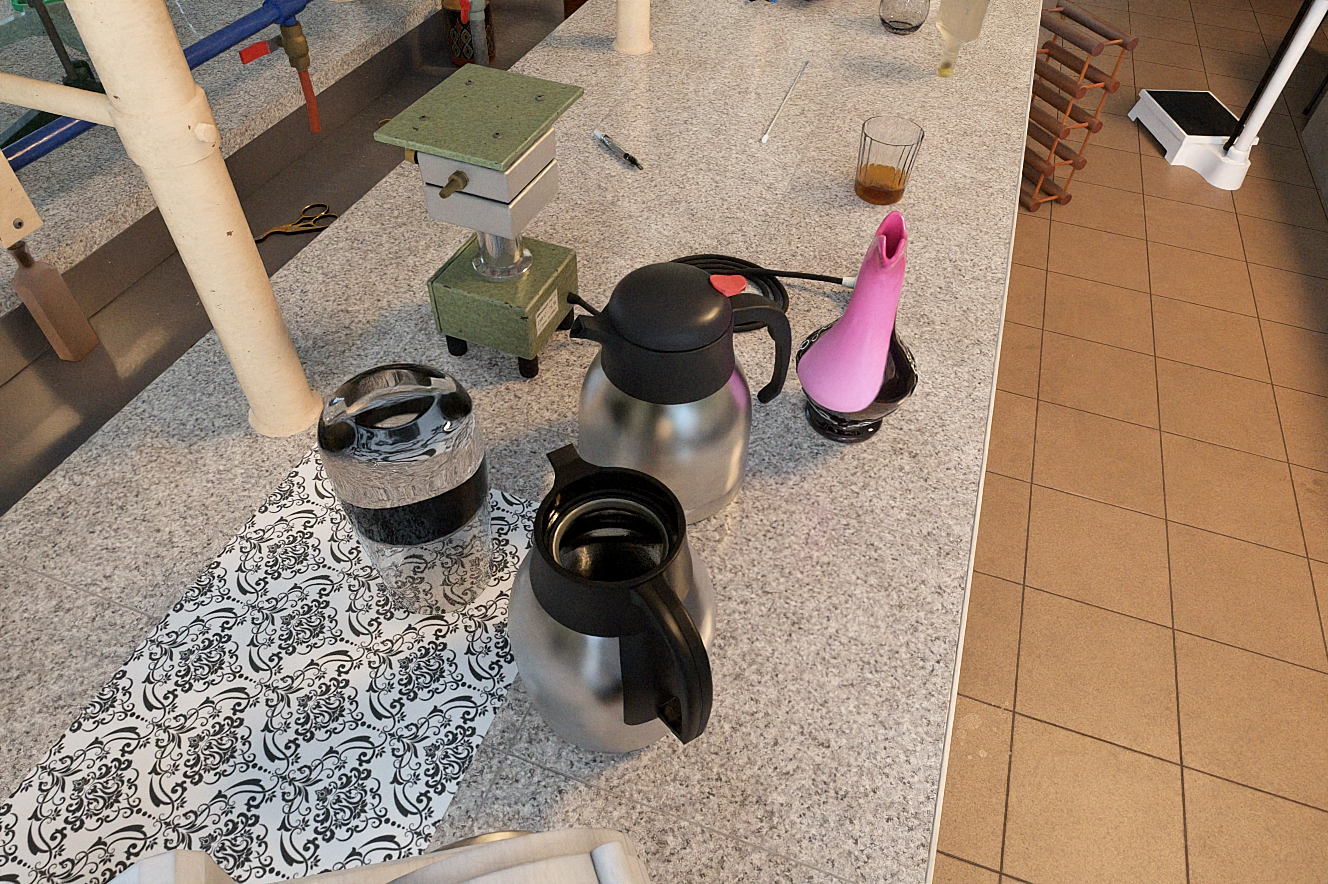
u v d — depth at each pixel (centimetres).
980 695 159.3
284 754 59.2
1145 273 254.9
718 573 70.9
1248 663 165.7
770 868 55.3
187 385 83.9
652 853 55.7
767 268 100.5
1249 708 159.2
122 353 101.3
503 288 80.8
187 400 82.5
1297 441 208.3
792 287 98.2
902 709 63.2
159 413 81.1
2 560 69.2
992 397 86.7
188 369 85.4
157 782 57.5
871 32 150.2
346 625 66.3
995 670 163.0
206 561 69.9
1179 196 286.6
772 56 141.6
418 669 64.0
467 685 63.2
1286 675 164.1
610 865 17.8
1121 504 192.5
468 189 72.3
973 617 170.9
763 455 80.1
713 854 55.8
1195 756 152.4
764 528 74.3
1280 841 142.6
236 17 145.6
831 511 75.8
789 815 57.7
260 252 116.1
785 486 77.6
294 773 58.3
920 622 68.4
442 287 80.9
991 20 156.2
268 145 126.4
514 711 62.1
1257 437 208.8
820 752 60.8
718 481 71.5
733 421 68.8
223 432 79.8
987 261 103.1
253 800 57.0
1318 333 238.1
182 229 63.6
